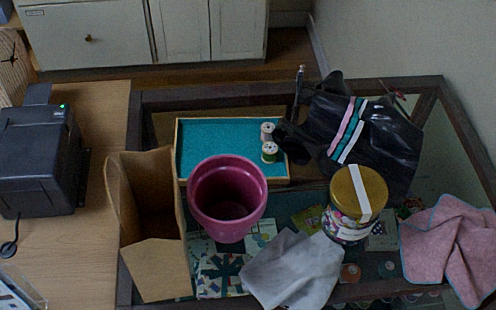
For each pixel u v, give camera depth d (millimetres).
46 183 775
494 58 999
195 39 2251
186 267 671
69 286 783
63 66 2269
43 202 820
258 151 961
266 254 812
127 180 744
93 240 842
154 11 2087
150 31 2194
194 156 946
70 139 875
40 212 845
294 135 918
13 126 827
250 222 736
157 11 2089
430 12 1274
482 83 1054
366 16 1782
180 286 725
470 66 1098
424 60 1336
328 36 2346
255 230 1318
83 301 768
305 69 2512
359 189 765
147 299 743
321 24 2463
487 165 979
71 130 886
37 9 1990
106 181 574
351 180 777
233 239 805
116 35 2165
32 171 765
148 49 2258
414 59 1401
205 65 2465
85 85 1097
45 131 822
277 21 2703
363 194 759
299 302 760
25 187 776
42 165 774
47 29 2081
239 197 861
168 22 2150
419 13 1341
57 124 833
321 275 758
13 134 814
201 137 979
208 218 717
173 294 747
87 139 992
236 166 818
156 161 717
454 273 793
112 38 2175
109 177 932
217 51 2325
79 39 2153
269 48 2612
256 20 2201
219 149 960
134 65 2351
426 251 819
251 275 769
